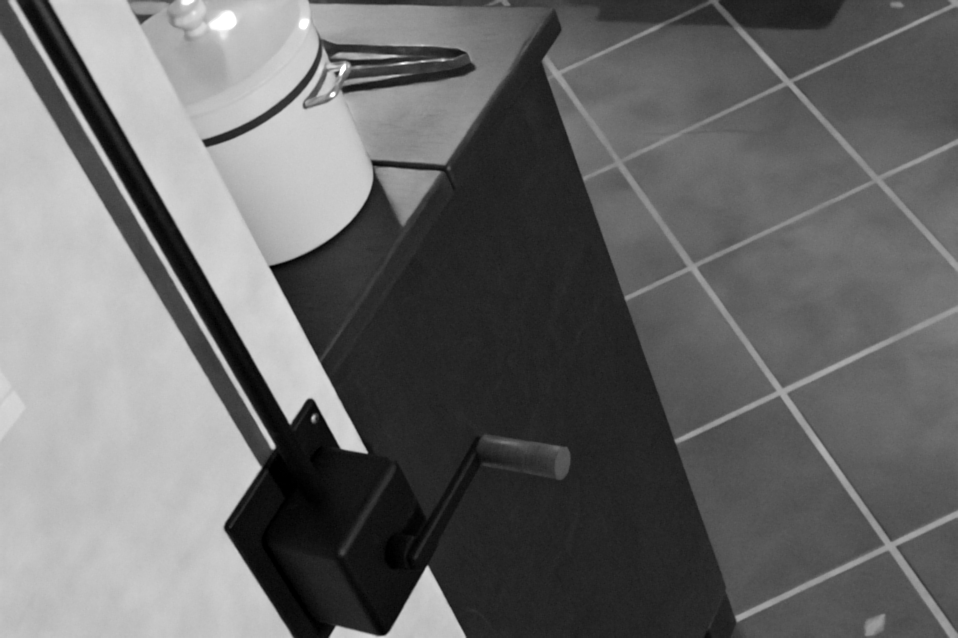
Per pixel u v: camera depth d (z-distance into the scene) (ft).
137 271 3.452
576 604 5.577
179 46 4.235
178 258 3.379
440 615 4.603
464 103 4.693
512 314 5.016
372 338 4.417
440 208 4.502
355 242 4.404
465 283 4.774
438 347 4.692
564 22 10.275
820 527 7.013
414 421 4.630
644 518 5.949
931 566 6.708
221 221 3.656
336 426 4.098
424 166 4.553
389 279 4.337
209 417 3.694
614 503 5.734
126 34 3.351
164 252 3.375
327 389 4.050
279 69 4.107
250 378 3.609
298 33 4.172
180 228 3.548
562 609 5.496
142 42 3.393
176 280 3.555
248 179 4.233
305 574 3.875
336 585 3.843
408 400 4.593
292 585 3.958
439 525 3.920
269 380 3.858
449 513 3.952
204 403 3.675
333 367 4.173
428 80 4.832
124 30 3.346
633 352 5.730
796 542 6.998
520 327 5.064
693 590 6.387
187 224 3.565
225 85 4.086
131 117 3.389
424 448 4.688
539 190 5.070
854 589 6.746
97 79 3.298
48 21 3.014
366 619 3.904
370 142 4.704
